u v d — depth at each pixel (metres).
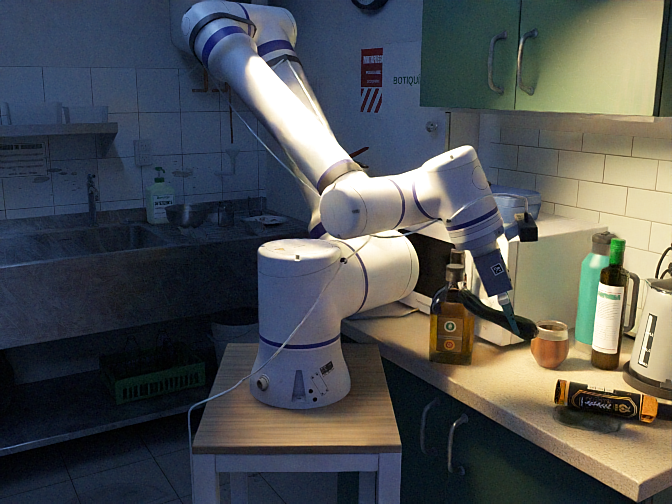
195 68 3.142
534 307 1.583
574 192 1.796
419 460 1.609
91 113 2.933
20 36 2.731
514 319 1.192
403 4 2.335
